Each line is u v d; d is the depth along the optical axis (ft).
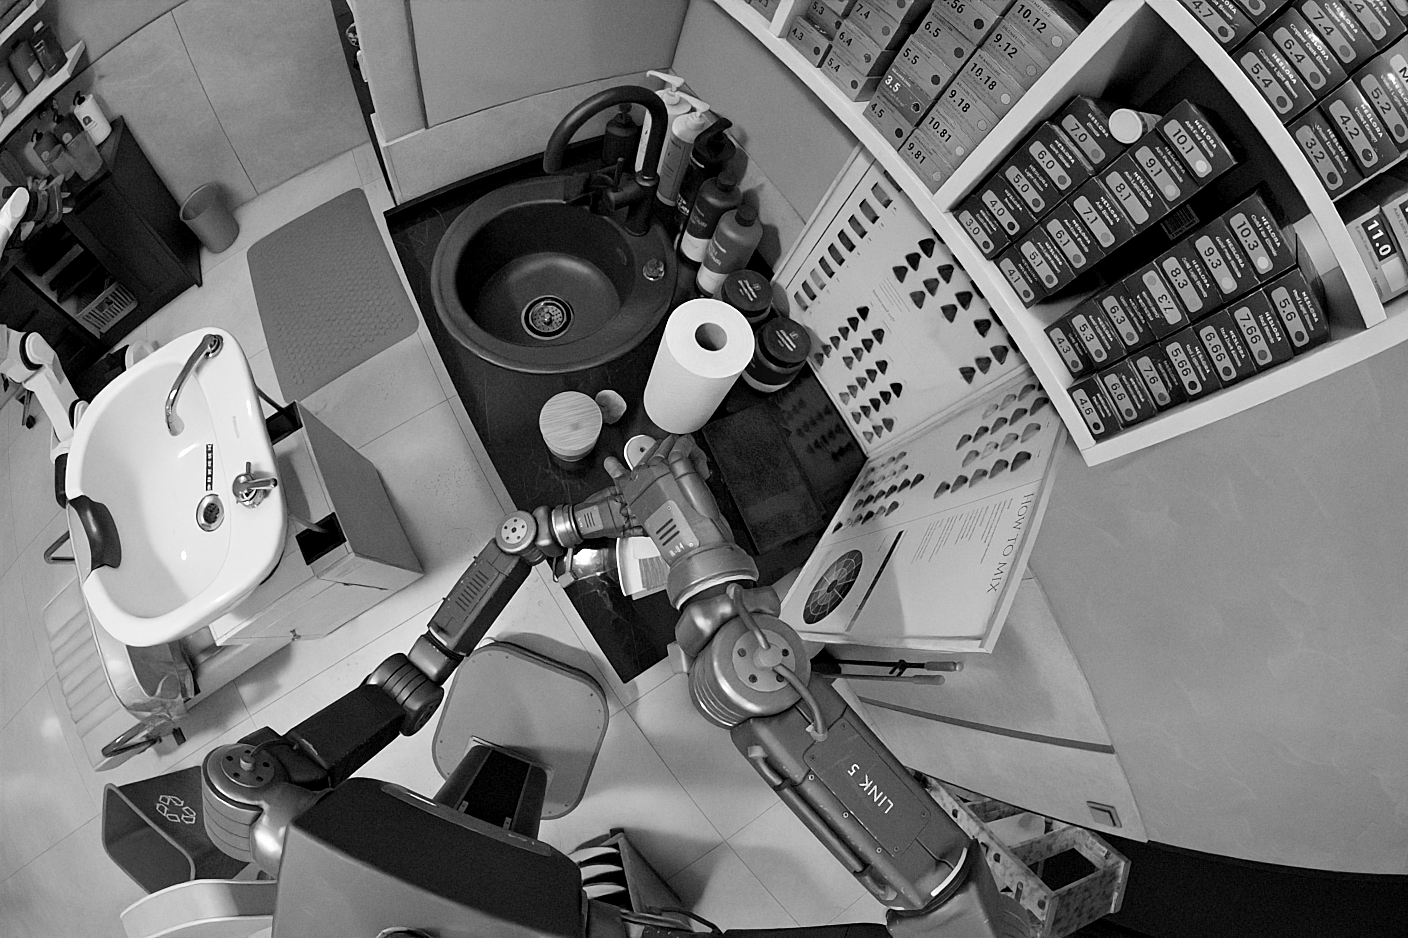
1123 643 2.296
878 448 3.094
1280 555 1.364
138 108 2.399
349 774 1.471
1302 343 0.633
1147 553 1.983
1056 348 1.233
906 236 2.179
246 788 0.906
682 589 1.123
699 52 2.637
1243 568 1.542
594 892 3.389
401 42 1.706
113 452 1.796
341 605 3.783
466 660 4.101
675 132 2.748
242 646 3.286
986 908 0.774
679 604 1.150
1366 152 0.334
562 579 2.462
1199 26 0.468
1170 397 0.985
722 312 2.332
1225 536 1.586
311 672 4.199
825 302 2.890
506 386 2.711
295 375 4.834
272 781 1.003
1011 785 3.834
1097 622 2.414
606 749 4.961
